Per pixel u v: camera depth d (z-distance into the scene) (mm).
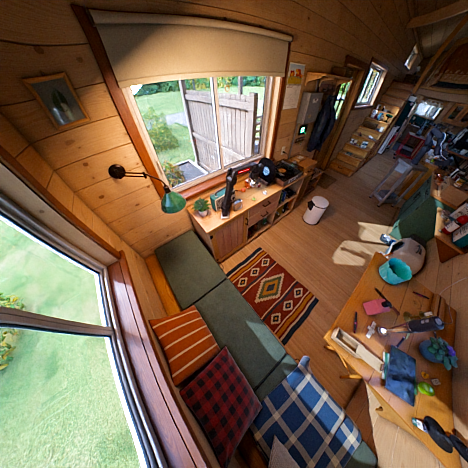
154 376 560
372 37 1556
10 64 398
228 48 816
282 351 971
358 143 3262
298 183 2064
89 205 909
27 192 451
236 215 1404
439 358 577
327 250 2026
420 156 1888
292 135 1876
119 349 605
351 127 3059
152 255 1572
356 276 1760
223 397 680
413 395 555
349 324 832
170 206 842
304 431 676
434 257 1416
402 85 2929
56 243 600
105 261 872
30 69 427
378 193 2660
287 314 1513
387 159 4143
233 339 1027
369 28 1414
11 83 418
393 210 2566
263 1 733
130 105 795
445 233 1186
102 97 643
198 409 604
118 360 563
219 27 698
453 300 873
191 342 846
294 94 1437
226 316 1131
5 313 282
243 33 798
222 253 1763
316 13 964
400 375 618
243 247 2087
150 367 580
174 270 1386
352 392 1053
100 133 732
